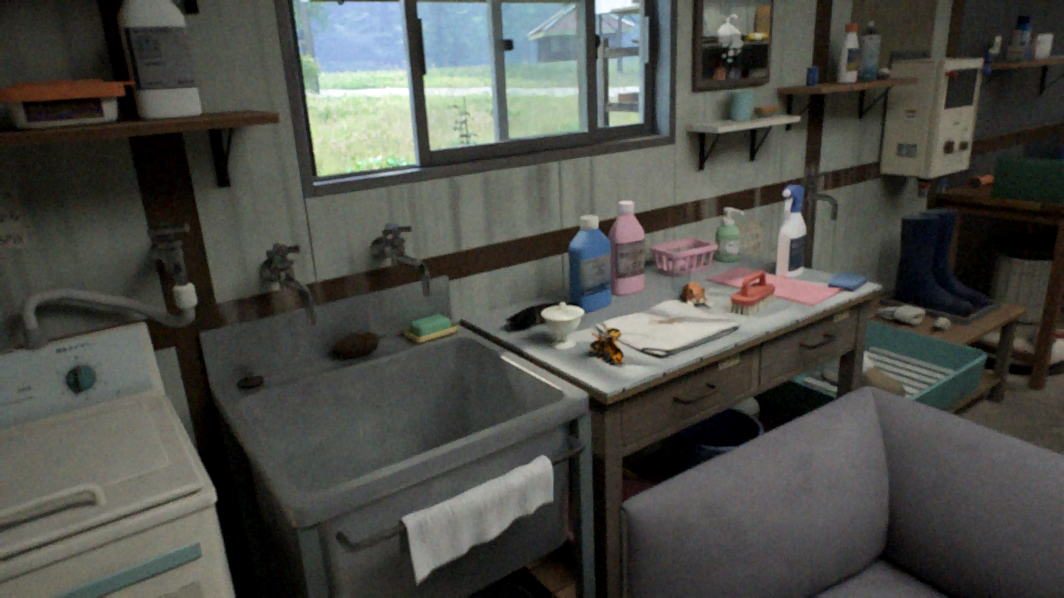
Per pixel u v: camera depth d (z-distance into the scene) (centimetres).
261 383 140.8
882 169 267.9
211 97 130.8
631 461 224.9
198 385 141.0
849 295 175.7
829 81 240.8
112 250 127.0
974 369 223.8
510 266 179.8
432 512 107.4
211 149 132.8
